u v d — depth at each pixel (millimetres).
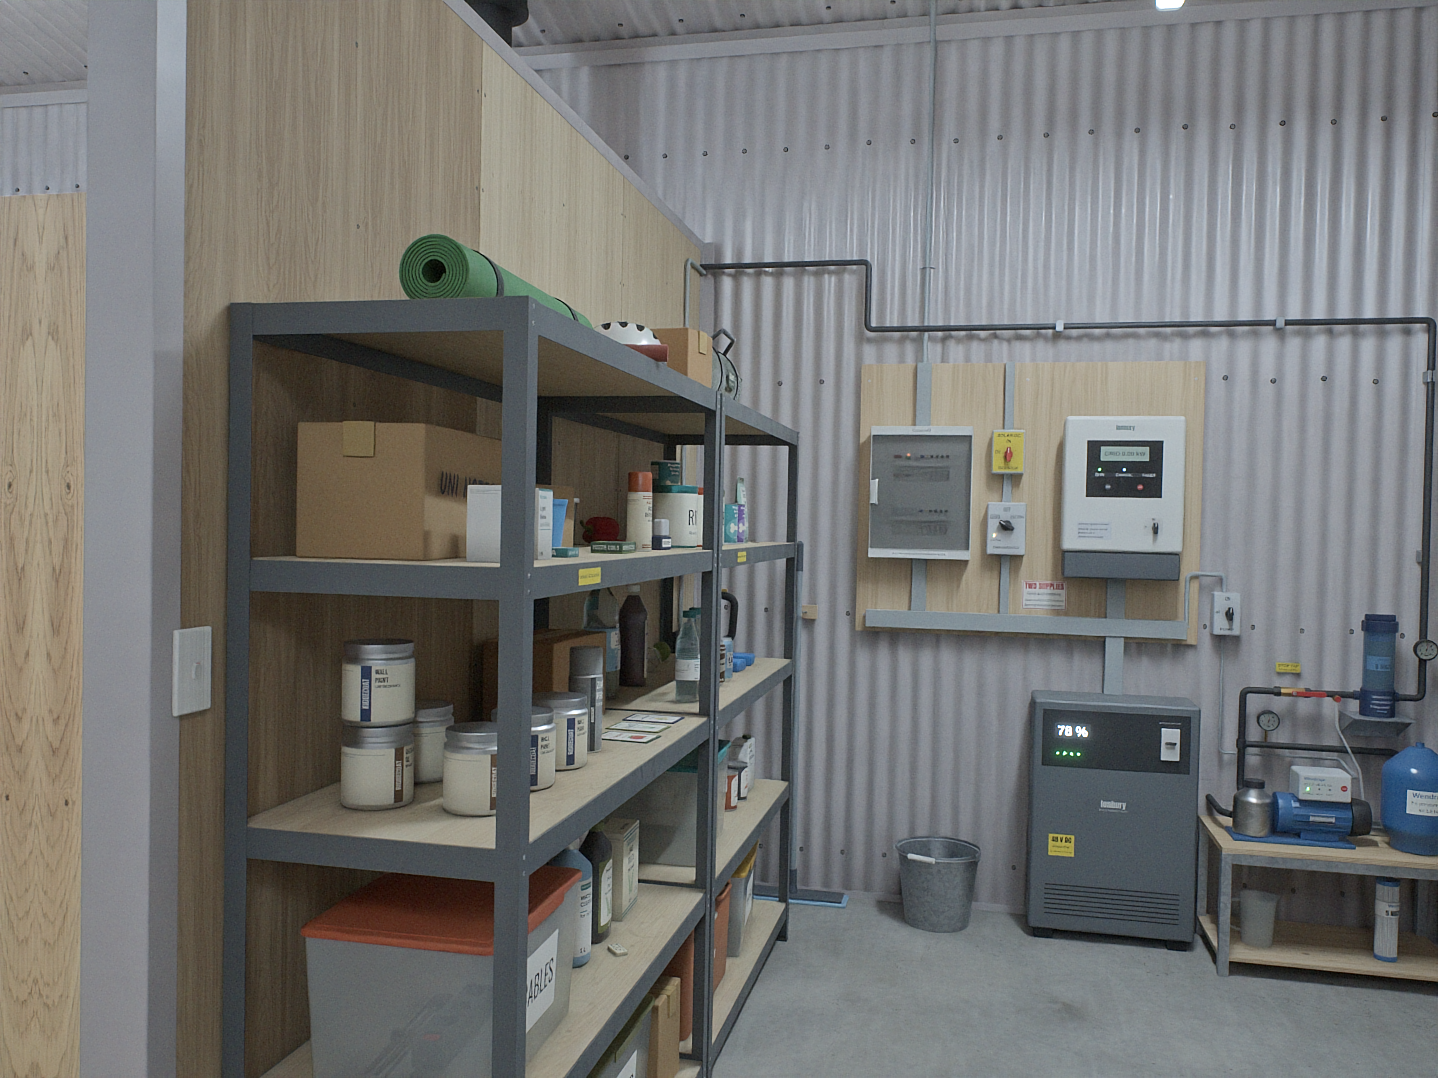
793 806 4194
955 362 4123
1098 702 3797
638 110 4378
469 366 2208
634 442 3534
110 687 1511
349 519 1695
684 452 4058
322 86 1848
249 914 1717
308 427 1705
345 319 1594
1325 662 3878
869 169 4172
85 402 1512
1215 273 3932
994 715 4123
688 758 2918
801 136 4233
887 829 4215
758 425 3104
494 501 1676
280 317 1617
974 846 4033
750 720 4309
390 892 1839
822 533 4239
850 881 4235
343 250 1920
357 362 1954
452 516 1789
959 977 3509
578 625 3086
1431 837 3470
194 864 1594
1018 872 4109
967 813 4147
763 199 4260
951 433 4006
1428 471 3728
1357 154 3812
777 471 4267
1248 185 3897
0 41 4616
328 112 1866
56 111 4957
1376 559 3835
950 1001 3331
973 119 4092
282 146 1748
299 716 1830
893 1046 3036
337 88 1890
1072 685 4048
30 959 1632
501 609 1548
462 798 1717
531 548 1562
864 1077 2863
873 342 4195
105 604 1511
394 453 1683
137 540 1498
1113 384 3978
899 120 4158
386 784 1745
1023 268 4063
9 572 1628
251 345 1625
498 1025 1560
